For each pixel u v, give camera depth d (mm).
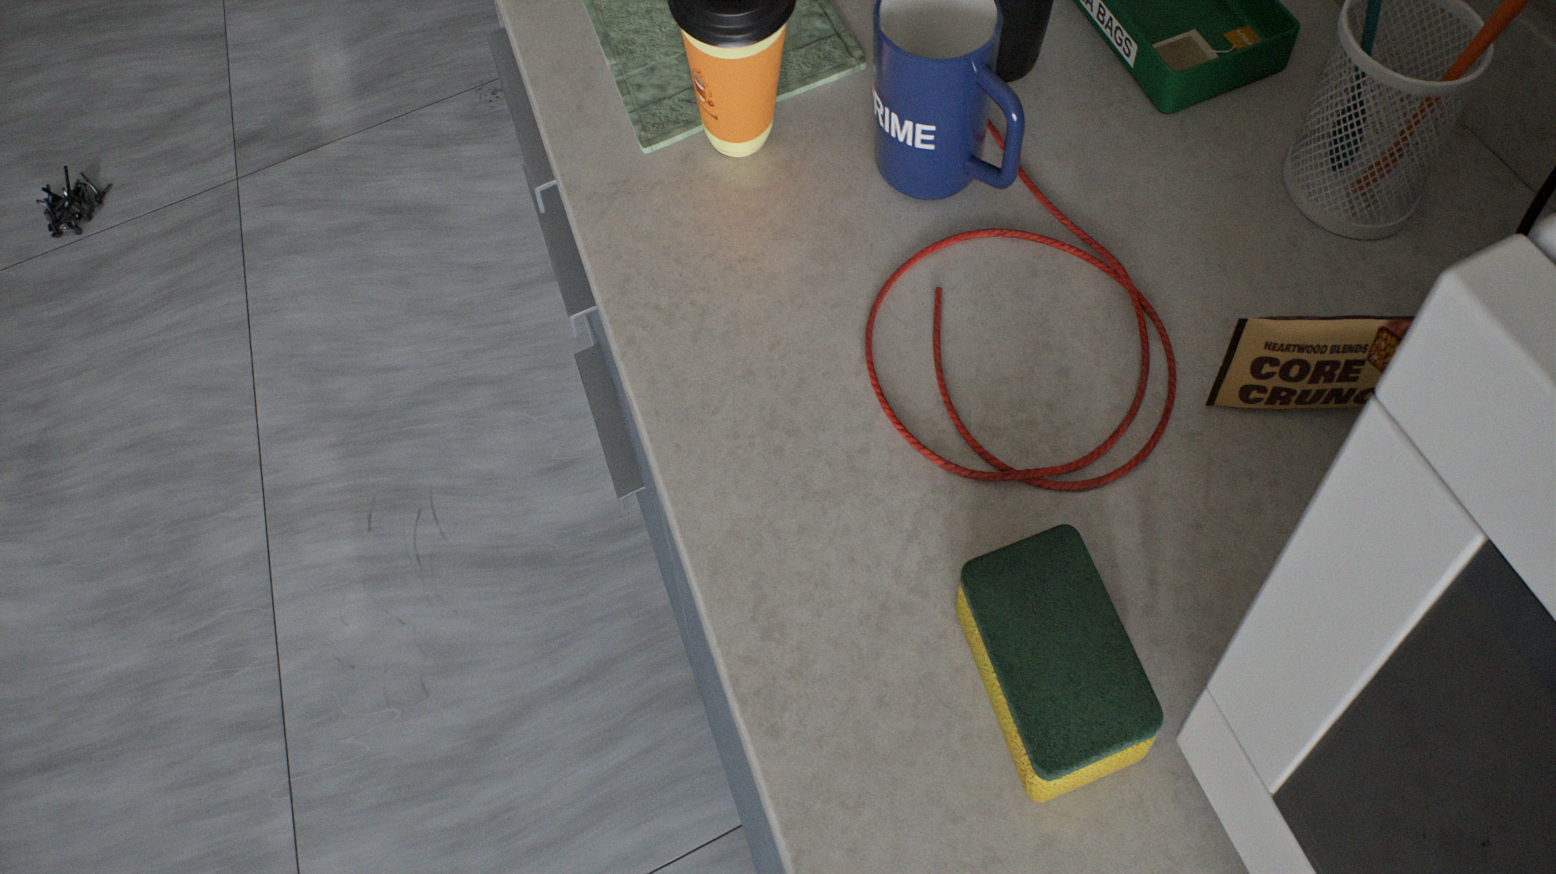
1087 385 571
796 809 463
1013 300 606
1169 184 646
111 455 1754
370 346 1841
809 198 660
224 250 1994
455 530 1631
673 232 653
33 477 1741
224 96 2244
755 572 526
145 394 1820
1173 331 587
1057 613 468
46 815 1432
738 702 491
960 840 451
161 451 1752
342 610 1571
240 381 1820
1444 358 254
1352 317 508
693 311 618
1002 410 567
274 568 1617
